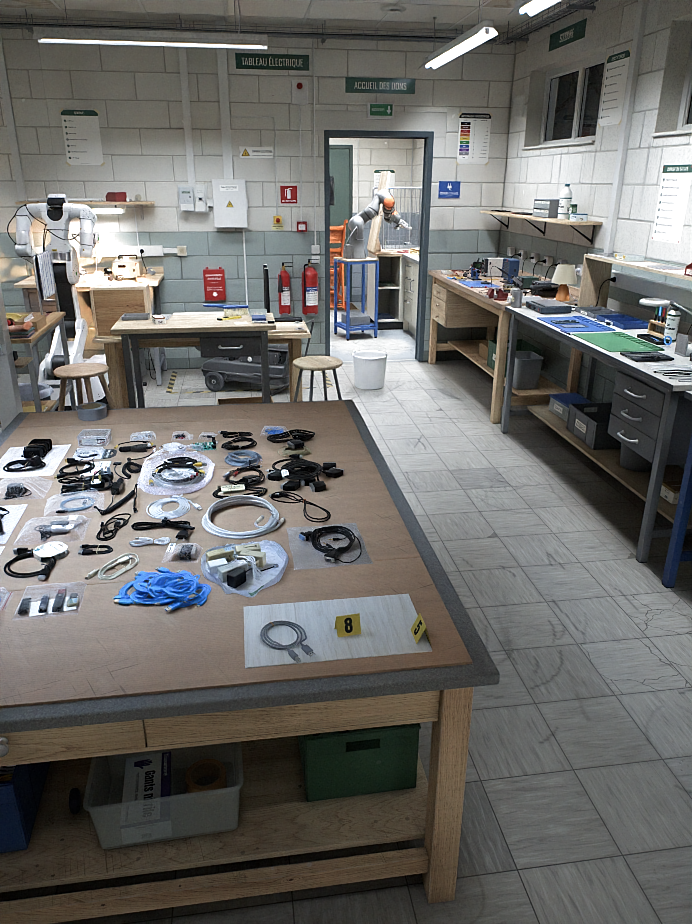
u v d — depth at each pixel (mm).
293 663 1487
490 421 5302
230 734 1502
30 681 1433
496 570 3286
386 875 1735
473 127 6308
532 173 5908
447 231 6619
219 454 2617
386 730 1809
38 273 4416
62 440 2749
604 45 4706
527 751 2246
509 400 4968
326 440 2762
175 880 1673
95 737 1446
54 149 5889
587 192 5006
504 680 2564
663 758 2221
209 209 6241
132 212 6158
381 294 8870
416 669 1483
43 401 4527
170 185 6123
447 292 6273
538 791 2099
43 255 4462
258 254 6446
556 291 5130
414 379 6419
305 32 5840
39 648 1533
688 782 2133
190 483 2337
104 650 1528
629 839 1948
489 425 5226
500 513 3848
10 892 1795
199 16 5547
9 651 1523
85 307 6111
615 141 4604
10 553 1921
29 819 1756
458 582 3187
